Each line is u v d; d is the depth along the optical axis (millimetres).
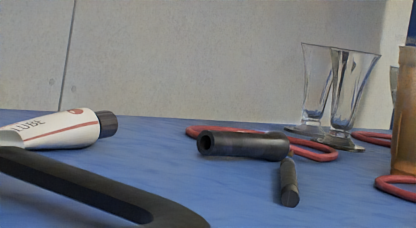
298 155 805
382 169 858
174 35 1113
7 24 921
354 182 734
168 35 1104
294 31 1303
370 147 1060
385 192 703
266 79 1273
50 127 626
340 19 1389
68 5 977
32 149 616
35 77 961
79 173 433
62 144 635
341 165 835
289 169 663
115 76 1049
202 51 1158
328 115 1413
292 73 1318
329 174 758
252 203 561
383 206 635
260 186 633
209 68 1175
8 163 446
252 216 519
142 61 1079
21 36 937
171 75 1122
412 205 662
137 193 414
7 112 816
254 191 607
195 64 1152
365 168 843
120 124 869
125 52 1055
